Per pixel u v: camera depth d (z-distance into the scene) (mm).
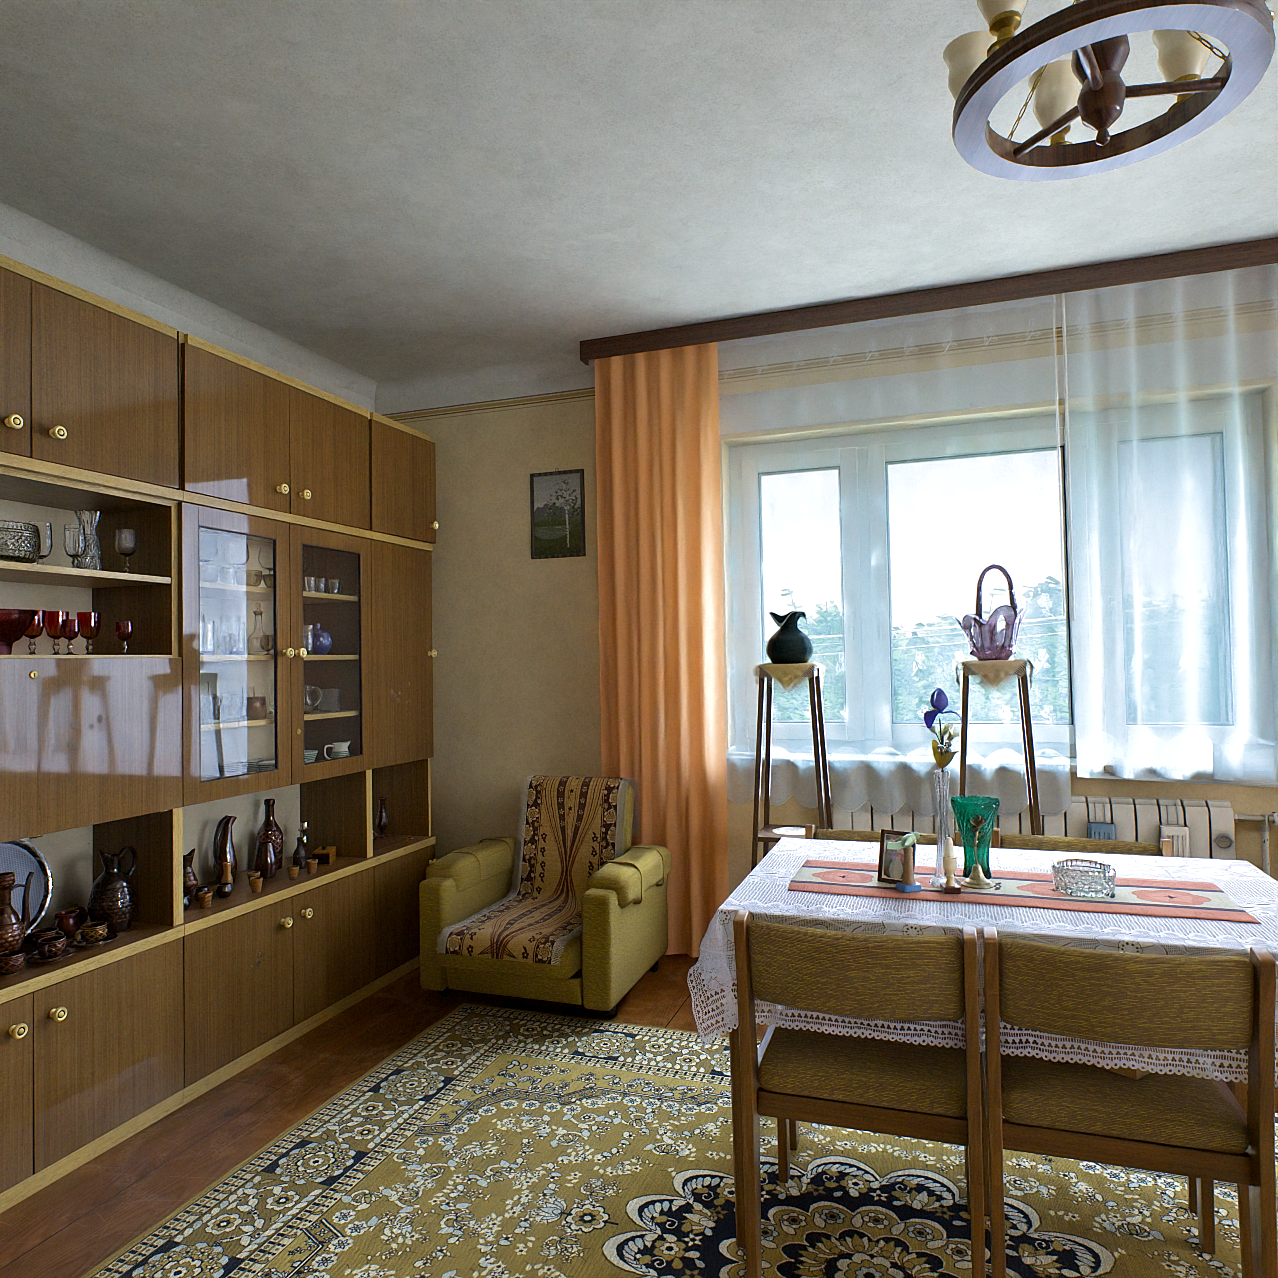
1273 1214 1526
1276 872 3255
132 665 2502
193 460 2725
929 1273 1851
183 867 2963
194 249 3051
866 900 1992
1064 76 1867
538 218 2882
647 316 3721
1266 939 1674
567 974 3071
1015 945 1638
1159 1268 1853
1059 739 3606
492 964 3152
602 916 3107
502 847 3771
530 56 2111
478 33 2031
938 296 3475
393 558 3702
